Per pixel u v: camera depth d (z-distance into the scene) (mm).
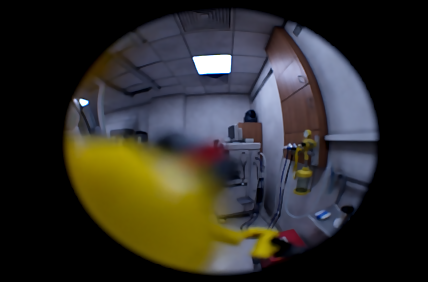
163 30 697
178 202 53
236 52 1367
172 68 1738
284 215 1102
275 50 941
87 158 51
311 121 710
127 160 76
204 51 1332
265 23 623
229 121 3244
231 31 868
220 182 150
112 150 88
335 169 531
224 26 774
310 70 628
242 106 3232
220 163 175
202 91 3053
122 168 60
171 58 1411
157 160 95
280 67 992
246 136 2347
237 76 2214
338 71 361
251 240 988
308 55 573
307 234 541
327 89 544
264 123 2174
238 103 3235
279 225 1128
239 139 1741
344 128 461
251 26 730
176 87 2638
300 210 823
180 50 1234
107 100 2438
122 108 3560
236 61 1637
